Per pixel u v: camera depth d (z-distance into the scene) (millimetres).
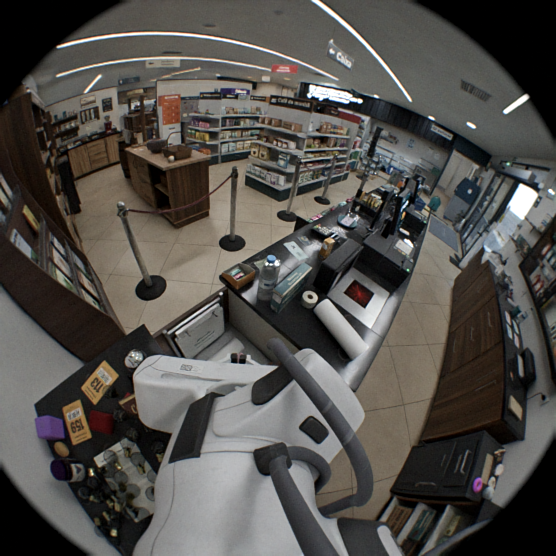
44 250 850
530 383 649
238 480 61
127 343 651
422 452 1041
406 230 1564
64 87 2269
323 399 78
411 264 1011
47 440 336
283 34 1567
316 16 913
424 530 449
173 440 90
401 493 866
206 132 4082
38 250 825
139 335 681
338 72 3261
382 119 5592
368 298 973
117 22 615
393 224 1046
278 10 891
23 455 193
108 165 4042
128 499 312
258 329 933
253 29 1458
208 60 3474
